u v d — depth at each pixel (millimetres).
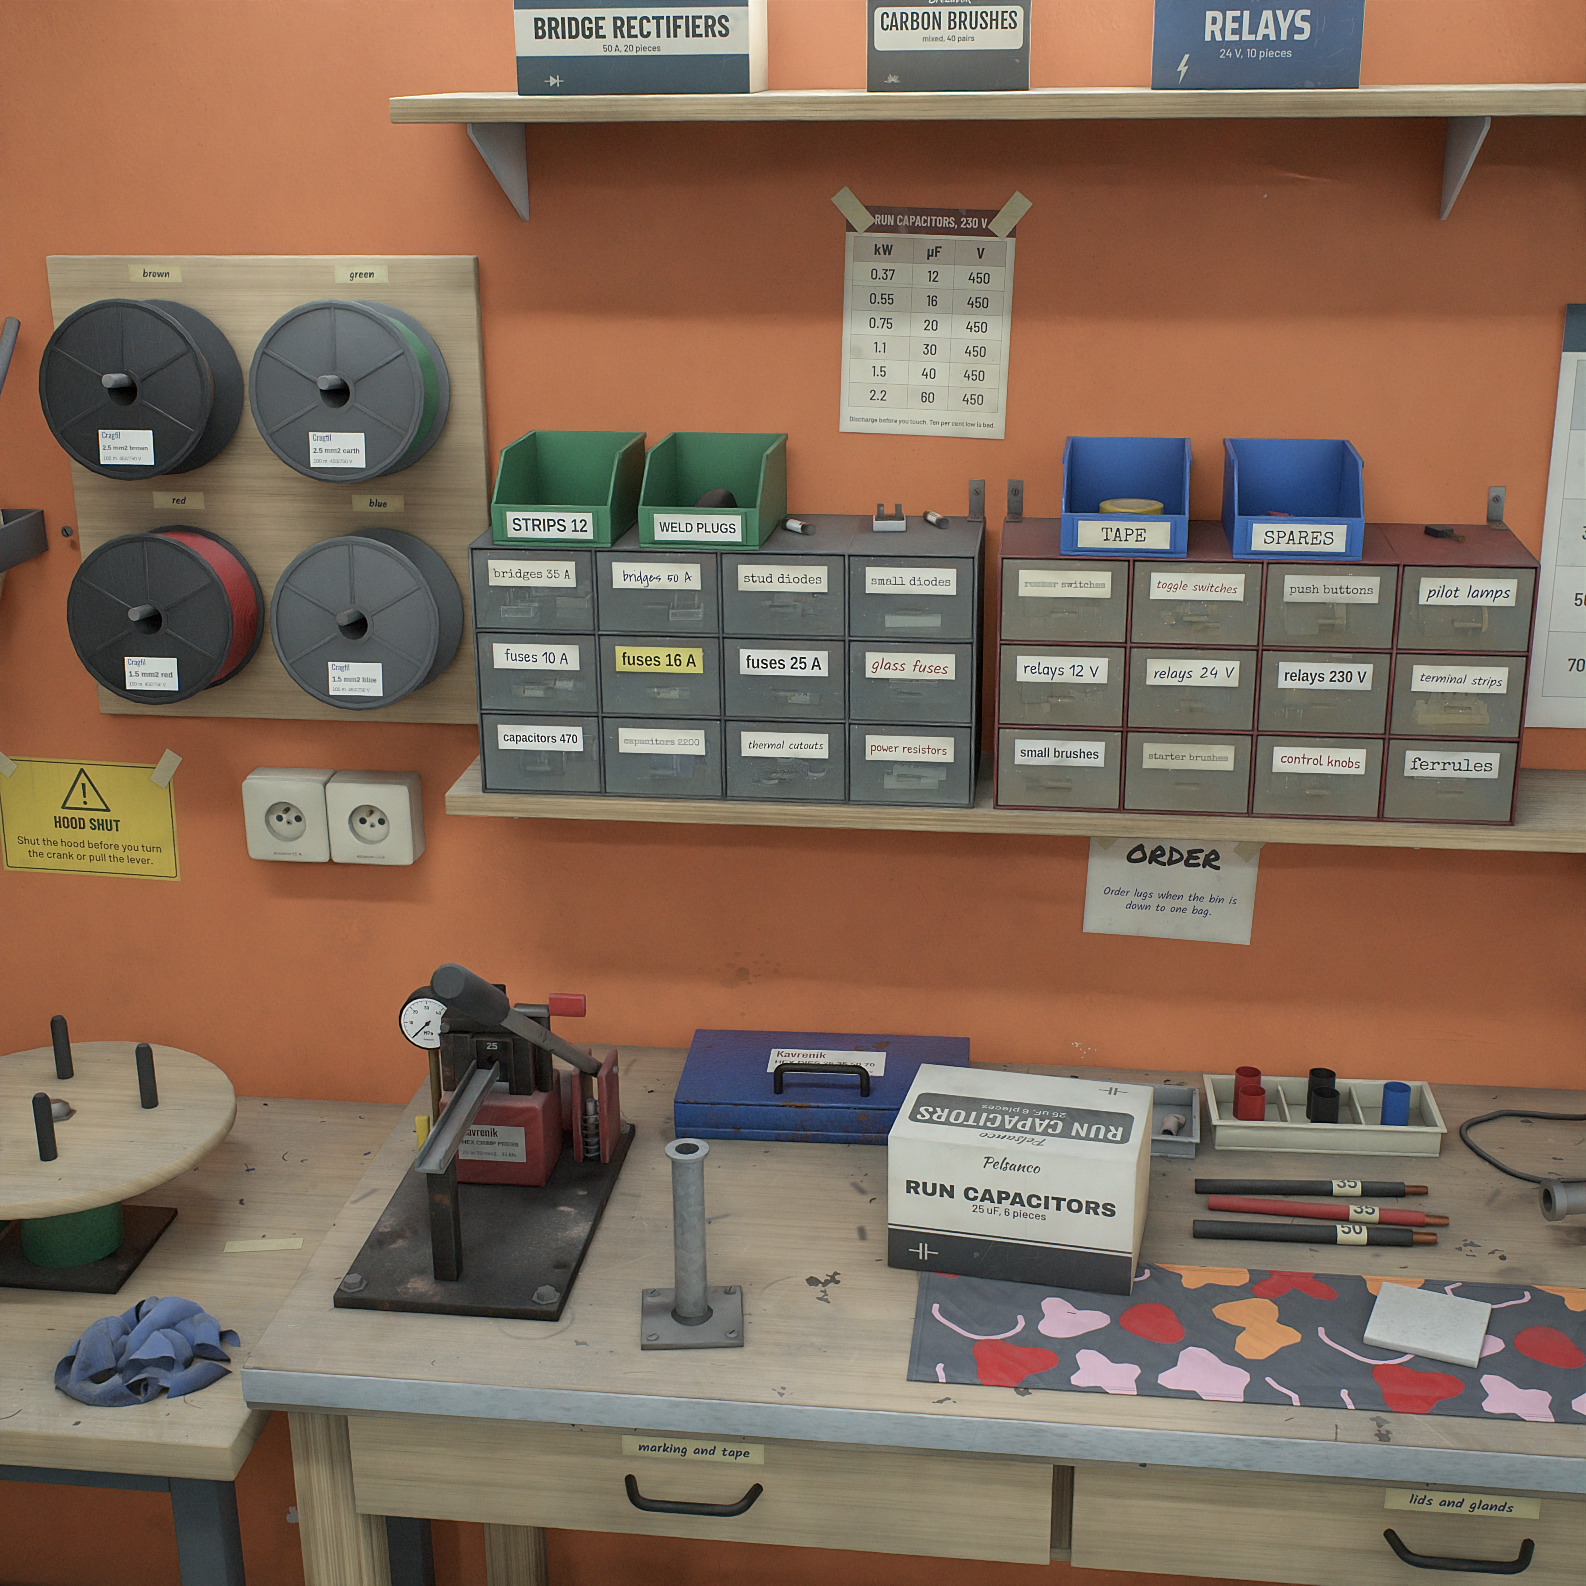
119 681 2002
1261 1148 1963
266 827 2125
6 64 1960
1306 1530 1607
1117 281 1898
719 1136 1994
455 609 2028
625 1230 1845
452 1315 1724
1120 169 1868
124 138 1968
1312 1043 2108
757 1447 1644
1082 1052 2142
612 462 1988
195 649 1984
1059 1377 1633
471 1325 1710
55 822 2203
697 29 1716
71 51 1949
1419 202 1846
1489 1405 1594
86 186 1987
